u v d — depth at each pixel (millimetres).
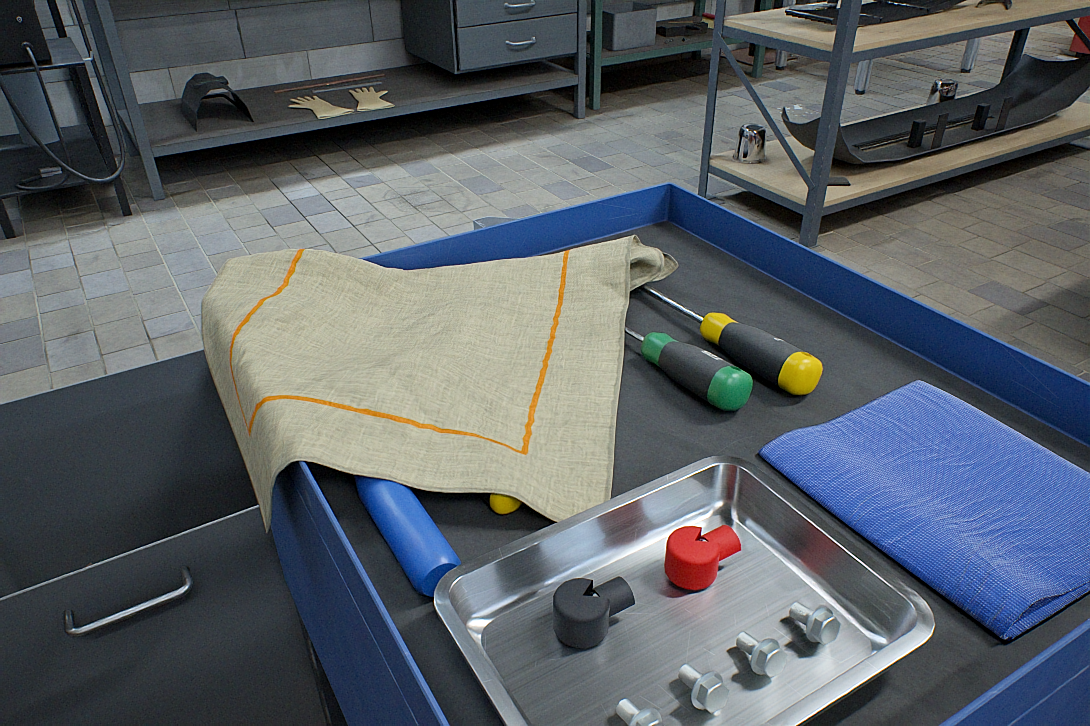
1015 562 434
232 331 582
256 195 3139
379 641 401
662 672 388
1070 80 3307
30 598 866
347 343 617
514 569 420
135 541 1341
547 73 3830
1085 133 3224
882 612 402
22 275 2595
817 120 2636
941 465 505
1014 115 3279
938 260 2588
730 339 605
